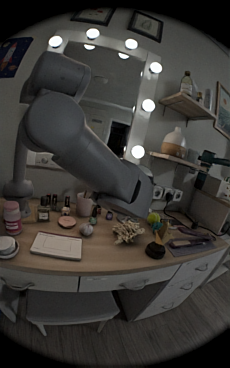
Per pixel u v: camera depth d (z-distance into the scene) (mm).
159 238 443
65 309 401
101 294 519
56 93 114
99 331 562
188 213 968
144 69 543
